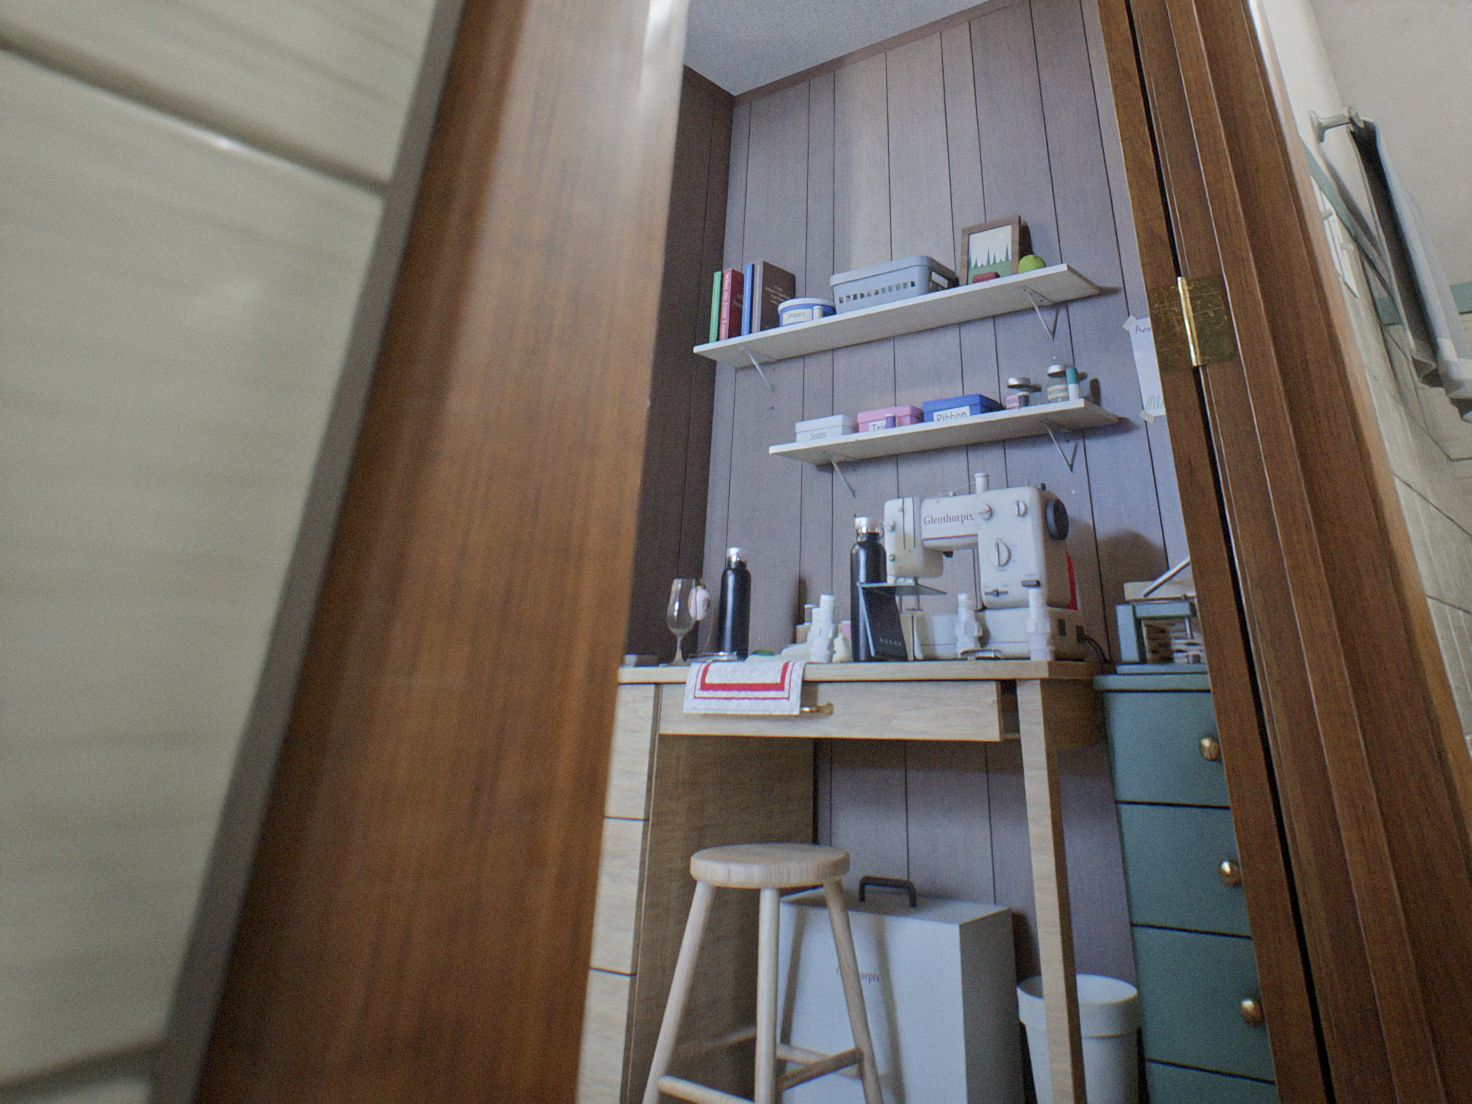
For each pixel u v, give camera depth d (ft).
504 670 0.511
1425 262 4.288
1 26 0.448
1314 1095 2.455
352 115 0.577
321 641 0.475
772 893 5.614
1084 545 7.199
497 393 0.552
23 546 0.400
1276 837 2.713
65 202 0.447
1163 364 3.425
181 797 0.417
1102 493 7.285
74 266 0.443
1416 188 5.764
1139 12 4.094
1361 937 2.517
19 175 0.436
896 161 9.764
